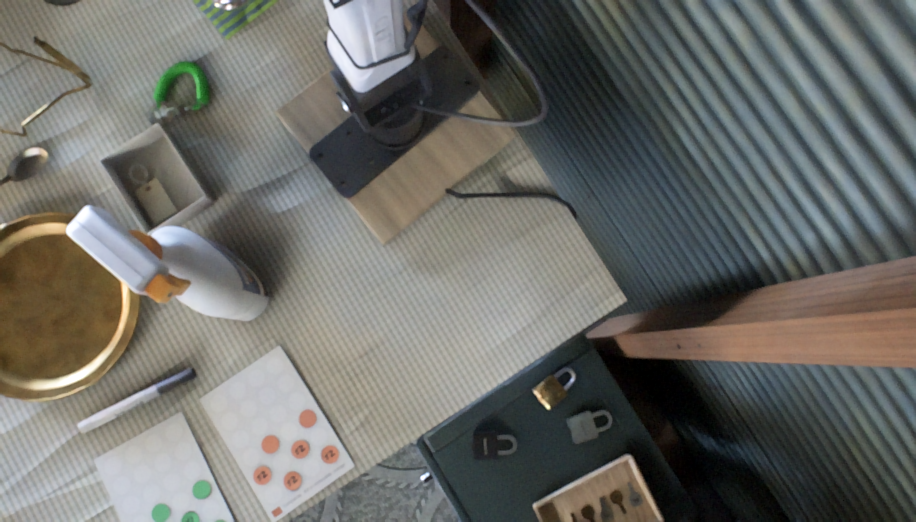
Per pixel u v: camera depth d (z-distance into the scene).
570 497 1.131
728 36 0.601
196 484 0.694
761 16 0.545
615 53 0.810
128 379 0.710
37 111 0.753
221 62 0.767
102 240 0.464
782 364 0.858
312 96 0.750
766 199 0.686
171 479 0.694
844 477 0.873
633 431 1.155
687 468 1.540
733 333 0.704
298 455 0.700
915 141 0.469
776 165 0.632
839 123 0.532
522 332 0.728
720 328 0.729
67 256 0.724
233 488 0.695
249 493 0.695
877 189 0.529
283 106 0.747
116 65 0.763
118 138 0.751
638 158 0.923
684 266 0.973
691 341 0.837
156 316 0.722
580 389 1.164
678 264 0.999
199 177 0.746
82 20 0.771
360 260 0.736
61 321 0.713
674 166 0.828
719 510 1.528
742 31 0.577
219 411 0.706
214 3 0.776
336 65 0.615
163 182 0.741
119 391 0.708
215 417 0.705
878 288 0.507
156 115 0.756
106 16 0.772
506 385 1.162
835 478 0.901
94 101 0.756
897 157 0.496
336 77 0.616
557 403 1.143
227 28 0.772
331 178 0.726
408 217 0.731
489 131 0.748
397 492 1.560
